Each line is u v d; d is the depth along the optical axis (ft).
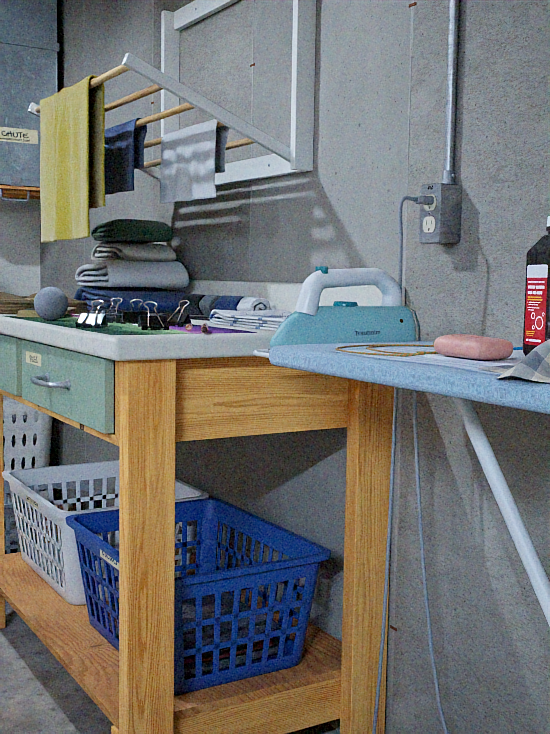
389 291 5.174
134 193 9.571
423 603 5.810
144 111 9.275
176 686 5.636
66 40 11.215
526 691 5.082
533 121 4.892
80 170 6.855
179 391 5.278
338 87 6.399
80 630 6.666
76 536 6.697
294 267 6.969
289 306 6.916
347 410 5.916
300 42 6.549
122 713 5.213
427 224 5.386
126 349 4.882
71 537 7.000
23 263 12.331
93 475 8.719
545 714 4.968
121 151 7.421
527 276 3.777
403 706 6.021
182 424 5.307
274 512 7.353
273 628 6.243
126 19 9.589
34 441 12.206
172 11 8.635
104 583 6.305
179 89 6.184
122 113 9.773
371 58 6.069
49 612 7.009
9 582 7.671
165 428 5.116
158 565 5.171
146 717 5.220
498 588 5.238
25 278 12.363
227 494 8.032
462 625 5.507
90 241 10.747
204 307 7.549
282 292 6.995
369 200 6.141
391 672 6.116
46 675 7.526
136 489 5.058
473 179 5.294
